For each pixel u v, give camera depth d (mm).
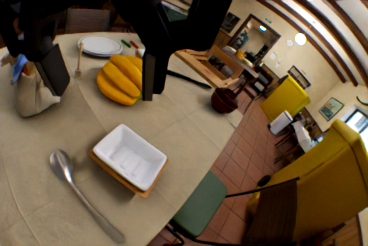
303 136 1787
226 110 554
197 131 445
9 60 106
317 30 2232
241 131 2239
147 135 338
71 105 266
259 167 1851
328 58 2836
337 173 624
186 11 3517
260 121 3079
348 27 924
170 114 432
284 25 3680
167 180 287
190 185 306
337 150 677
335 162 639
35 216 96
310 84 3760
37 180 135
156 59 71
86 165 214
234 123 609
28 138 159
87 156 225
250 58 6905
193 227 489
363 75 1354
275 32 3990
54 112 228
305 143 1701
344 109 2261
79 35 457
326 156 791
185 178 313
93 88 334
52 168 164
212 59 2524
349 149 552
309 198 791
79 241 120
